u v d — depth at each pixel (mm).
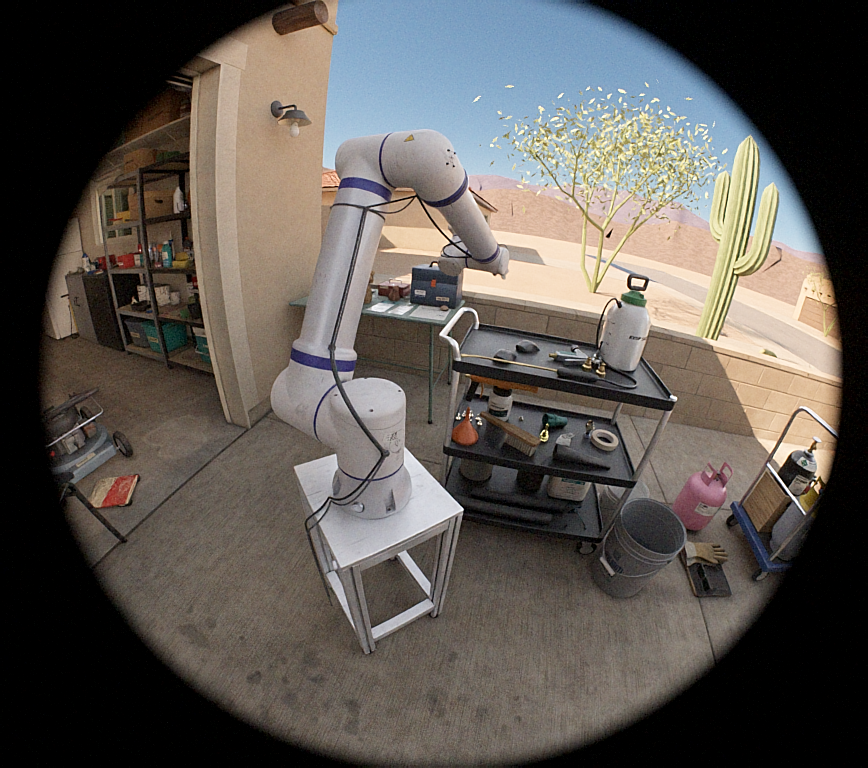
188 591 928
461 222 825
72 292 2649
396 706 725
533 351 1226
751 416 2197
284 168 1714
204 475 1507
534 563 1279
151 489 1325
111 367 2400
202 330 2336
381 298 2297
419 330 2675
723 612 937
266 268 1831
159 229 2431
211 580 1003
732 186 3249
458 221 820
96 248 2817
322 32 1486
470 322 2541
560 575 1219
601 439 1323
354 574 616
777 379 2000
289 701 679
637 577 1009
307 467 829
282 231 1883
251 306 1780
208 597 934
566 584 1177
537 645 938
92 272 2471
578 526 1298
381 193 664
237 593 987
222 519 1287
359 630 752
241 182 1433
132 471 1393
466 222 830
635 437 2206
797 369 1898
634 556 988
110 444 1349
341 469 688
